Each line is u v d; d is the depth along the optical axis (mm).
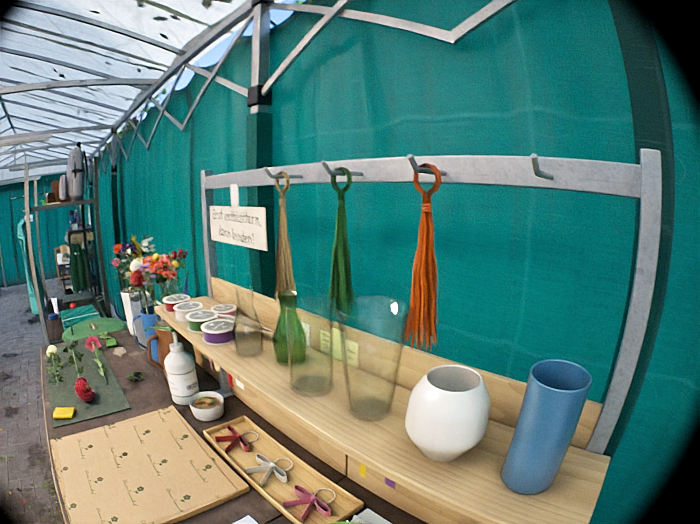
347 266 598
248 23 1135
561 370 348
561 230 590
